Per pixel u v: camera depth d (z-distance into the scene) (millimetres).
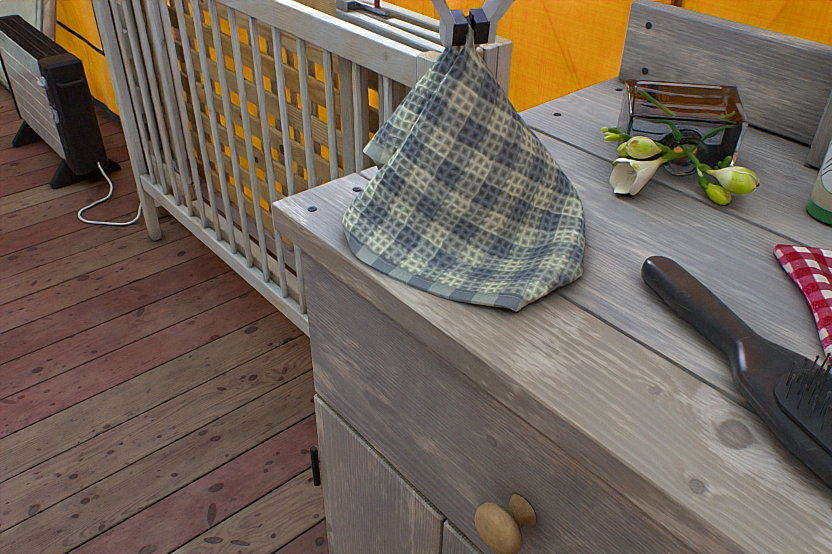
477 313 485
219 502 1386
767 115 716
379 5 1032
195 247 2100
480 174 500
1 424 1541
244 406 1591
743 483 374
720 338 447
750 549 343
